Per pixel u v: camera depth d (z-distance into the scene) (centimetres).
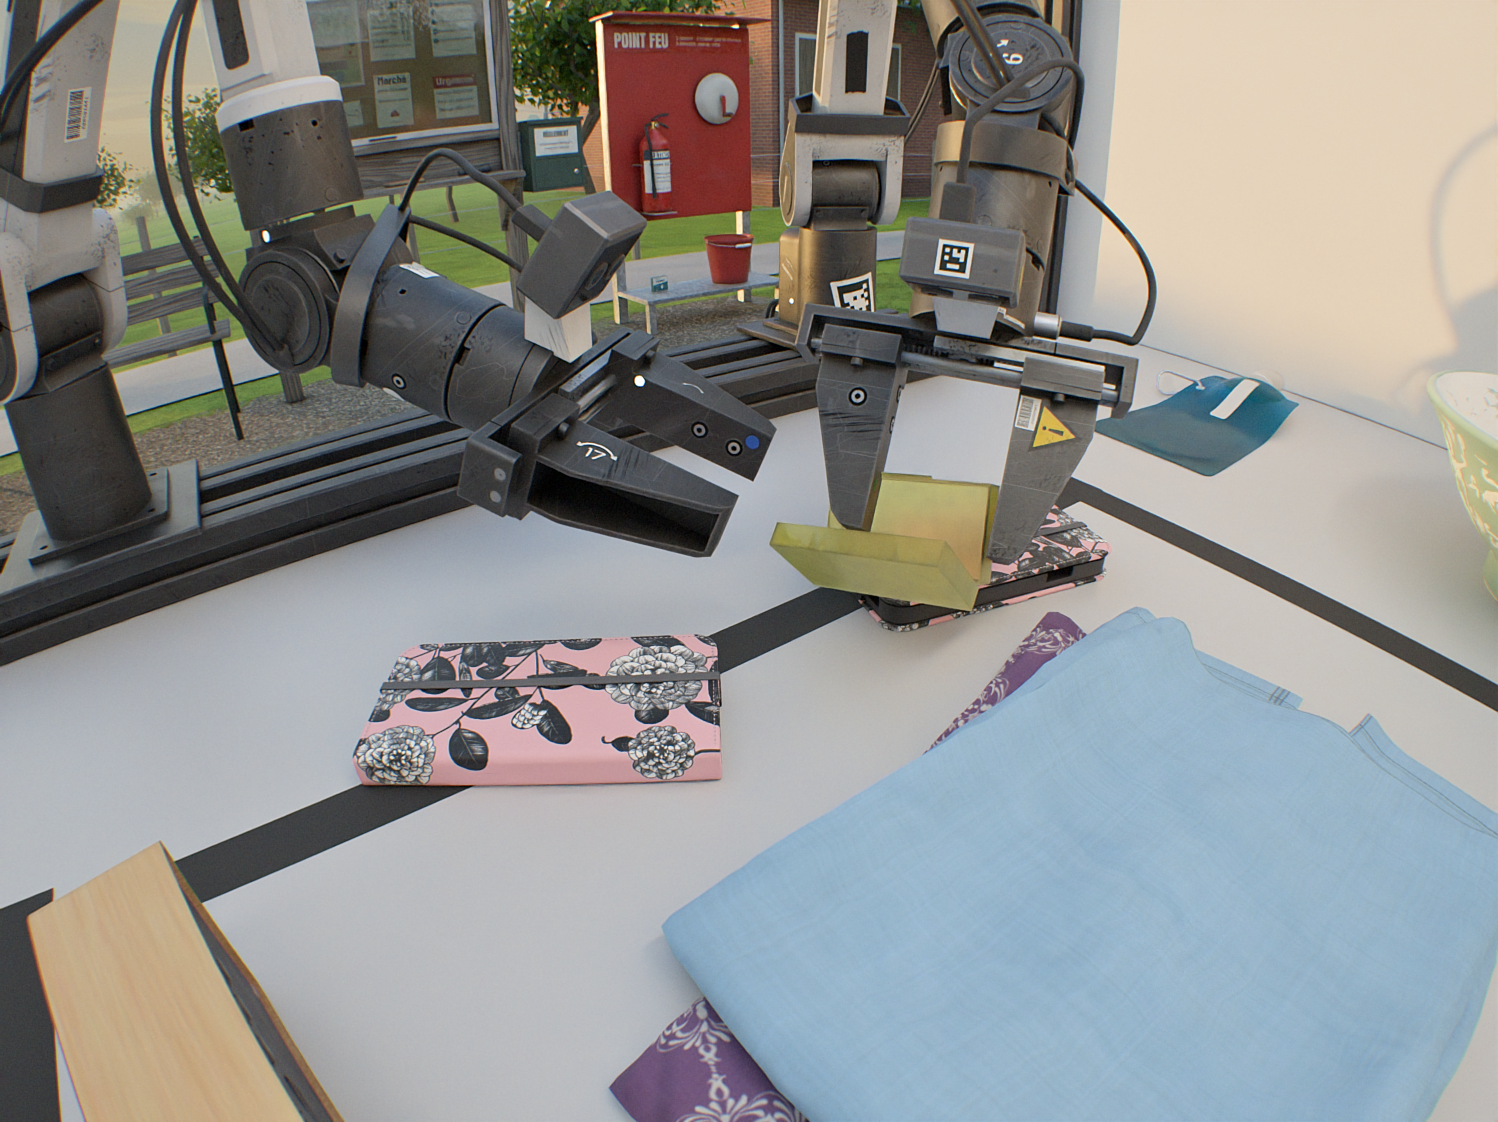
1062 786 26.9
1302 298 68.6
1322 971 19.6
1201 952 20.6
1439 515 49.2
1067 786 26.9
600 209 29.0
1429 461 58.3
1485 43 45.2
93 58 28.2
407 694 31.9
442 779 29.3
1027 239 32.1
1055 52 31.3
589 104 958.1
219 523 41.2
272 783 29.4
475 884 25.8
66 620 37.1
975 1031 18.5
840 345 34.2
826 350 34.4
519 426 28.1
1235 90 66.1
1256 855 23.5
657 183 393.9
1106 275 86.5
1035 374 31.8
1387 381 64.1
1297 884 22.4
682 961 21.5
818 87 57.1
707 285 433.6
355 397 343.0
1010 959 20.9
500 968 23.0
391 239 33.5
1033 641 35.4
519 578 43.2
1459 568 42.6
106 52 28.9
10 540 40.2
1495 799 26.2
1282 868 23.0
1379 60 53.6
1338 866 22.8
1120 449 58.4
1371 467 56.6
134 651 37.0
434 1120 18.5
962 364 33.8
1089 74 78.3
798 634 38.4
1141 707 30.1
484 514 50.0
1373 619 38.1
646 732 30.1
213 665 36.2
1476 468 35.4
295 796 28.9
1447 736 29.8
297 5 28.0
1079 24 76.1
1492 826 24.1
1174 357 82.0
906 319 34.1
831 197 61.8
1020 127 30.9
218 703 33.6
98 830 26.3
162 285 287.9
